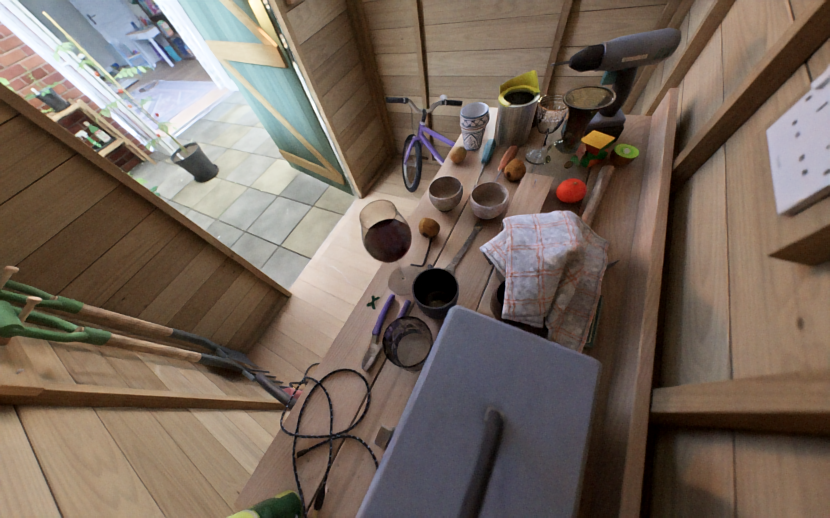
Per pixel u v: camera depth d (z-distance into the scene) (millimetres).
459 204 669
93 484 419
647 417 325
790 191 244
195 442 654
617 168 620
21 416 463
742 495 232
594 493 344
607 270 499
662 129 577
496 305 443
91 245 856
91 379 664
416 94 1695
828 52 310
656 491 321
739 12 550
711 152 458
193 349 1217
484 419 268
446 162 766
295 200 2239
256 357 1522
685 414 284
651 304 390
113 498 415
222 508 510
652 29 1009
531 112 655
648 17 989
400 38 1463
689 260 418
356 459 427
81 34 6361
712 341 321
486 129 807
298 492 420
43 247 770
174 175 2968
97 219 848
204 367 1177
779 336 250
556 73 1261
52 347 705
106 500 406
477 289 536
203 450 642
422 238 637
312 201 2173
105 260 897
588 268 481
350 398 479
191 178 2842
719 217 387
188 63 5567
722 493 249
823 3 300
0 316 501
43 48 2452
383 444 306
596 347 436
